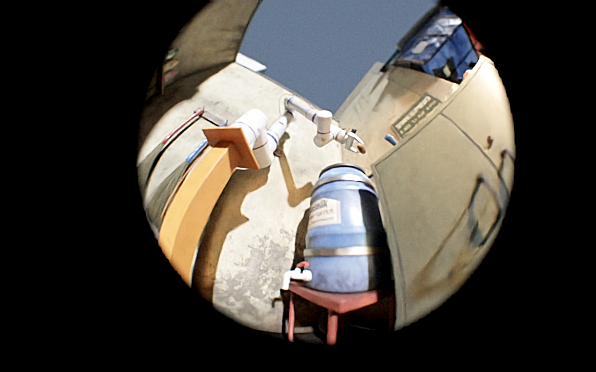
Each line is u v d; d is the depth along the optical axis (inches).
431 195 10.49
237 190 27.01
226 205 23.25
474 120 8.20
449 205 8.37
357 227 16.87
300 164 45.63
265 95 60.82
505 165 3.93
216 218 20.14
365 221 17.96
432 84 31.80
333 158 60.85
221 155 15.35
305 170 45.22
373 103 62.27
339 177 24.20
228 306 8.65
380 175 18.22
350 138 33.53
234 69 59.06
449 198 8.66
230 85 48.55
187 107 28.12
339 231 16.62
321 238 17.14
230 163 17.28
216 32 32.57
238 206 24.92
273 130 34.45
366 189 22.78
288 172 40.19
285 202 33.03
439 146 11.70
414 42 43.22
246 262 18.30
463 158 8.67
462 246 5.31
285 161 42.31
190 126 26.44
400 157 16.36
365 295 9.13
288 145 48.08
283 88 79.07
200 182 11.52
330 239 16.36
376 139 48.04
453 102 11.20
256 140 23.82
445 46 45.42
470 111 8.79
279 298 16.11
